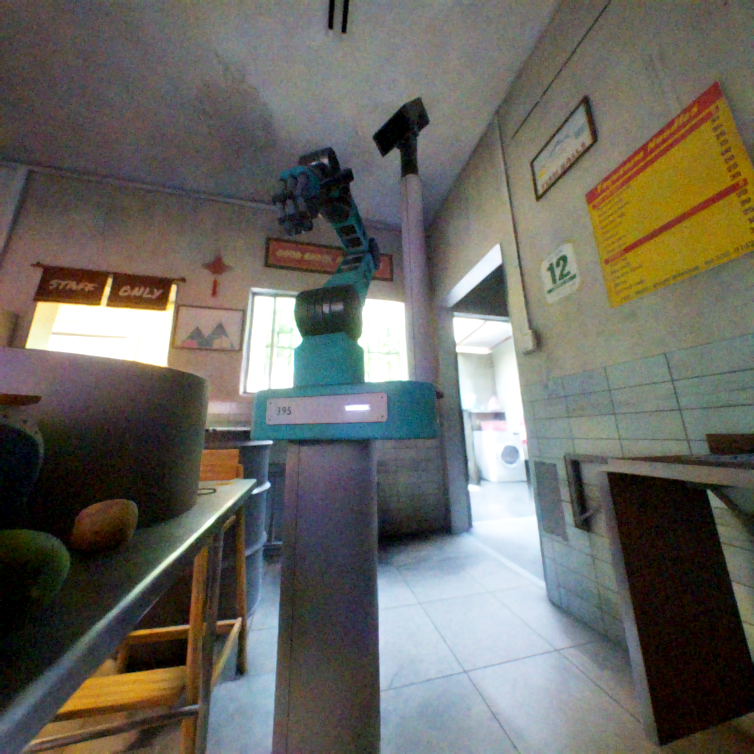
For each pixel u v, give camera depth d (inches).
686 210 35.13
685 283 35.10
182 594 41.87
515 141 66.27
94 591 7.83
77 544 10.03
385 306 108.89
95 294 81.27
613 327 43.29
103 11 55.45
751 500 29.29
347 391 14.71
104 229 87.34
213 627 23.19
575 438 48.78
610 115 44.87
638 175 40.51
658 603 26.67
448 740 28.82
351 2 54.69
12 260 79.67
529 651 40.35
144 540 11.62
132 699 22.94
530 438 58.63
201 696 22.27
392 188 96.36
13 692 4.75
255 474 53.07
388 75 65.92
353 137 79.62
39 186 85.71
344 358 18.45
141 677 25.02
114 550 10.64
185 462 15.69
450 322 105.34
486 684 35.16
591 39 48.49
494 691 34.20
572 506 48.32
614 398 42.78
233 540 47.39
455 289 93.34
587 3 49.46
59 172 87.17
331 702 14.25
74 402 11.76
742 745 28.03
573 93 51.56
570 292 50.65
